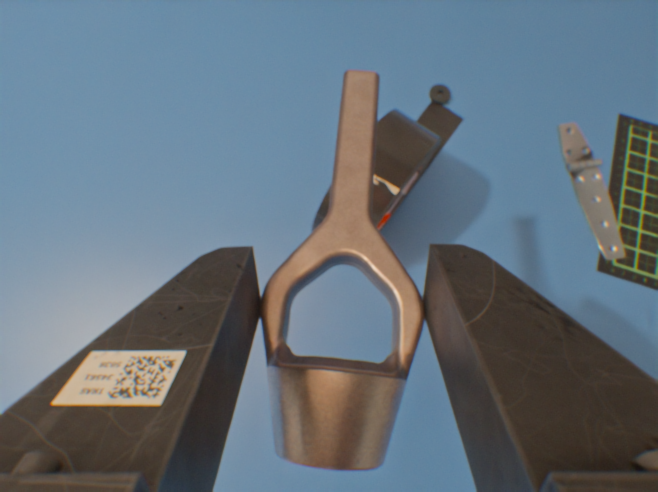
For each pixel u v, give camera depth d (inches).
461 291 3.61
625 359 2.84
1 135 17.44
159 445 2.30
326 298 15.88
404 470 14.27
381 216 11.83
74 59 18.60
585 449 2.23
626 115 18.48
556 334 3.08
